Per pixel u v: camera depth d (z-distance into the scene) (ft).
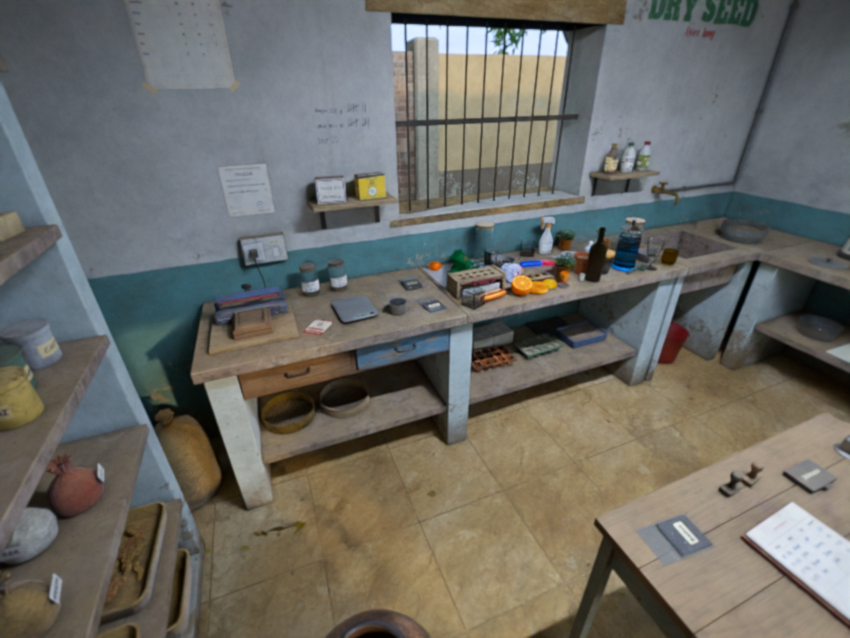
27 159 3.181
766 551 3.049
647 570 3.006
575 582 5.247
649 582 2.941
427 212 7.329
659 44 7.444
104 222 5.487
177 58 5.016
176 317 6.392
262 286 6.687
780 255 7.857
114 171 5.283
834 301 8.538
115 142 5.155
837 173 8.104
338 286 6.636
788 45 8.435
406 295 6.548
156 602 3.926
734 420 7.767
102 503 3.507
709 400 8.285
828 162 8.202
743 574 2.962
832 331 8.101
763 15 8.023
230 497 6.460
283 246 6.393
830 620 2.684
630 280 6.951
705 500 3.512
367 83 5.940
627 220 7.434
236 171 5.803
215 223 6.009
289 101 5.674
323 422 6.640
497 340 8.437
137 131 5.190
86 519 3.373
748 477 3.645
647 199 9.049
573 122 8.047
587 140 7.801
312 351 5.244
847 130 7.840
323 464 7.016
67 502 3.290
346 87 5.861
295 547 5.723
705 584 2.909
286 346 5.271
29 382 2.800
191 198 5.750
